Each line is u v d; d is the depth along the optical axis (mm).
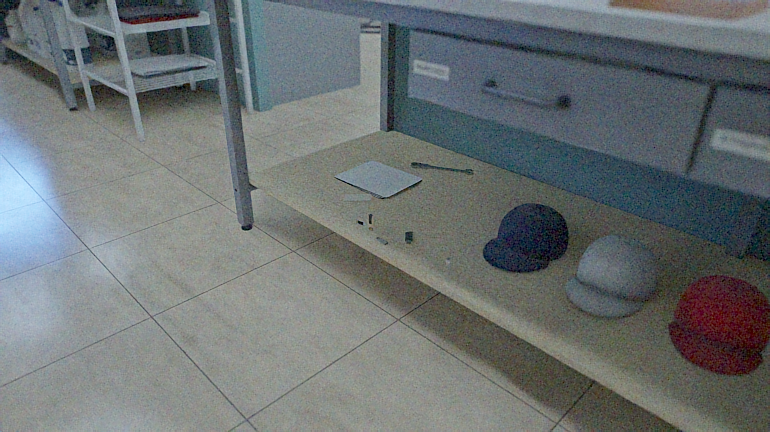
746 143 633
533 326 1079
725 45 597
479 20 852
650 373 969
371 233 1394
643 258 1129
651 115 700
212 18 1433
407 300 1438
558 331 1066
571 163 1622
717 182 671
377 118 2756
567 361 1008
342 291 1471
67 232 1735
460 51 883
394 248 1331
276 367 1219
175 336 1307
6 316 1368
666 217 1470
